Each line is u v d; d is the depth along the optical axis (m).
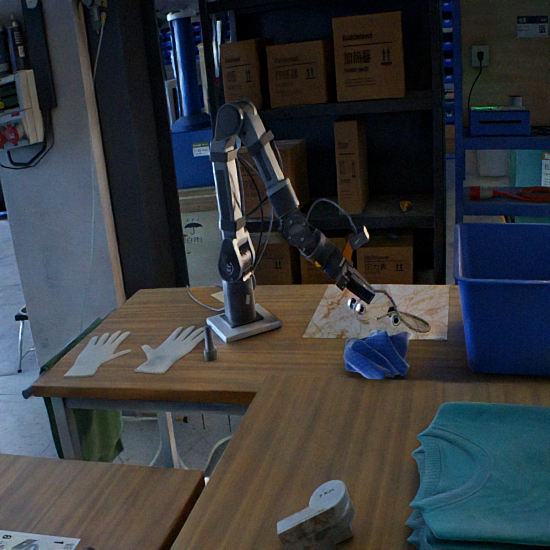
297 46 2.945
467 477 0.770
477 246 1.436
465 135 2.911
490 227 1.412
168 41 9.526
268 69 3.037
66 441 1.550
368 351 1.241
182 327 1.626
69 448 1.556
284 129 3.557
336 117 3.430
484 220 5.361
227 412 1.366
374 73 2.862
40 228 2.943
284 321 1.570
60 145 2.730
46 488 0.995
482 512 0.703
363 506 0.846
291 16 3.276
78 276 2.982
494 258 1.429
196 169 3.895
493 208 2.935
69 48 2.526
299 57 2.963
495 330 1.154
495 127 2.823
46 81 2.599
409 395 1.071
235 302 1.531
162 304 1.810
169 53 9.610
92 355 1.566
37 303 3.128
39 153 2.734
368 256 3.238
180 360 1.464
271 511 0.866
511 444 0.797
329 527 0.767
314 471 0.929
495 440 0.813
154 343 1.574
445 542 0.682
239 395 1.298
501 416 0.853
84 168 2.739
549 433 0.804
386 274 3.252
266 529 0.837
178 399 1.353
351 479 0.899
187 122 3.827
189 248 3.883
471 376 1.211
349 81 2.912
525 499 0.705
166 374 1.413
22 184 2.876
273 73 3.038
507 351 1.168
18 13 2.526
